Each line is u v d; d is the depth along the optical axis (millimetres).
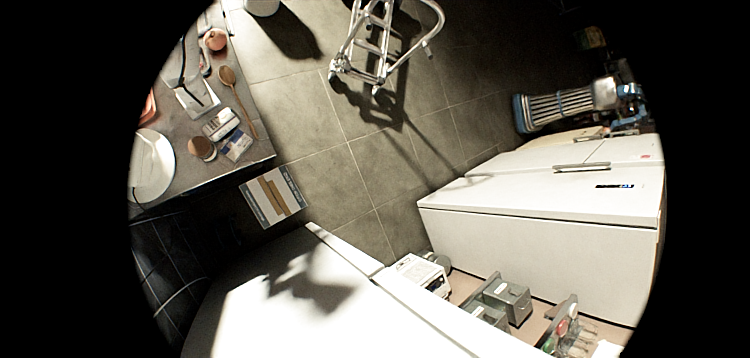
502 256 1555
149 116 618
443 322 403
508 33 2941
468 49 2547
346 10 1821
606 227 933
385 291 581
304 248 1133
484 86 2684
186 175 704
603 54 4824
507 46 2923
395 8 1844
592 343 1032
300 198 987
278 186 940
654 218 742
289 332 526
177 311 729
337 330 480
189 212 1355
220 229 1309
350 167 1895
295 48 1642
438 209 1944
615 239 915
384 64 1714
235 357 489
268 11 1462
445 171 2407
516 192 1508
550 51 3554
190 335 652
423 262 1939
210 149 657
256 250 1480
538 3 3437
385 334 424
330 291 648
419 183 2246
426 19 2239
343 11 1809
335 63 1609
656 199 813
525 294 1324
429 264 1880
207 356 517
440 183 2378
